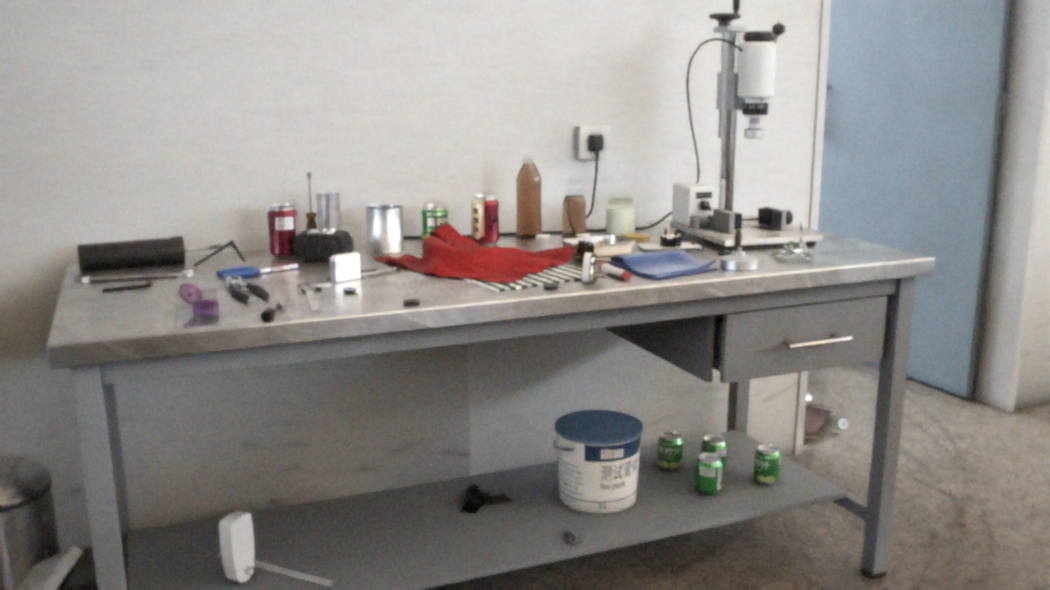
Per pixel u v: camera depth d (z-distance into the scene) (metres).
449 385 2.559
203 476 2.350
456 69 2.385
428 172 2.413
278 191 2.278
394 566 2.036
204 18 2.133
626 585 2.303
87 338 1.493
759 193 2.819
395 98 2.341
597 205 2.618
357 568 2.027
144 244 2.035
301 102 2.255
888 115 3.781
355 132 2.320
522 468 2.543
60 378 2.172
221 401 2.330
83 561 2.278
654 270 1.964
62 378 2.174
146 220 2.175
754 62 2.216
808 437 3.213
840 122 4.028
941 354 3.656
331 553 2.090
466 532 2.189
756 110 2.249
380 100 2.327
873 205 3.905
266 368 2.356
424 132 2.387
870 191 3.912
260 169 2.251
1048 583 2.281
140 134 2.132
